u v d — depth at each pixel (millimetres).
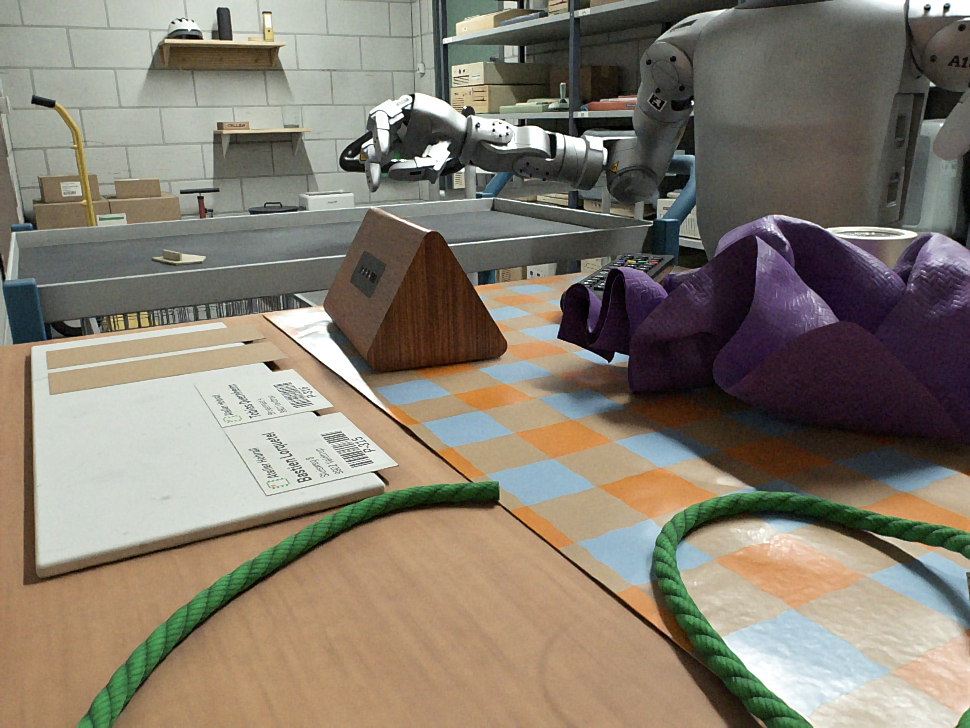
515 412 409
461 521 304
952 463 341
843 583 257
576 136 3363
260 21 5237
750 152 797
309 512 312
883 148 748
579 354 509
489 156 1006
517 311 622
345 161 1769
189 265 917
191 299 772
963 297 363
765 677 215
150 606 255
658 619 241
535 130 1020
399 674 221
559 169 1026
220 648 234
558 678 218
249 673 223
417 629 240
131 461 350
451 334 487
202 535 293
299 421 391
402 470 350
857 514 286
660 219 1004
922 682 212
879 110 727
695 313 394
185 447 363
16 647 236
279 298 2388
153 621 247
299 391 434
